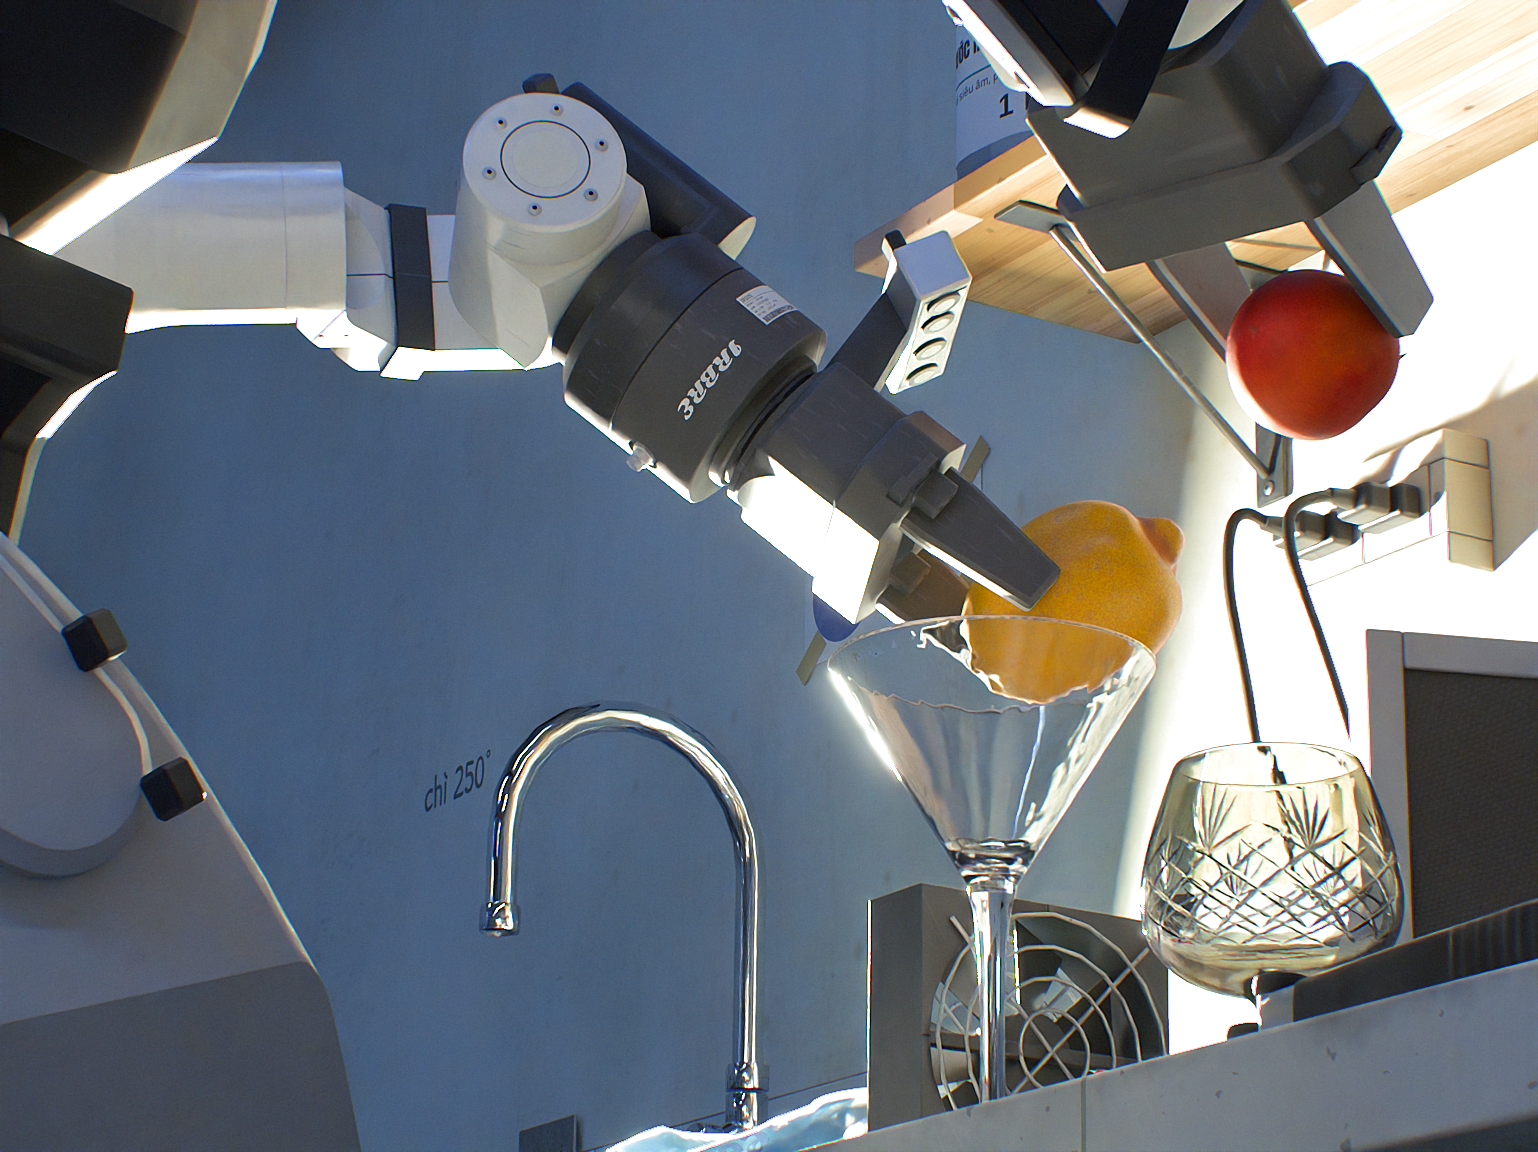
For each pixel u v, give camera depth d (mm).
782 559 2568
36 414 992
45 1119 918
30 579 938
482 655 2929
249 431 3406
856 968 2401
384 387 3173
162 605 3510
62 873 919
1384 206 1259
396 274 1607
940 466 1509
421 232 1621
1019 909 1530
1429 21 1853
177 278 1541
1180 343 2223
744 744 2568
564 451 2872
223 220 1540
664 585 2702
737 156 2722
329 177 1557
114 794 927
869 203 2553
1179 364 2220
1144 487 2228
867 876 2409
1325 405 1264
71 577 3727
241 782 3282
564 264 1549
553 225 1524
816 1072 2419
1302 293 1264
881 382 1580
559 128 1543
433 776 2964
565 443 2873
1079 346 2311
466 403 3033
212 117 1014
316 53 3429
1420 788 1360
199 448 3501
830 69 2630
